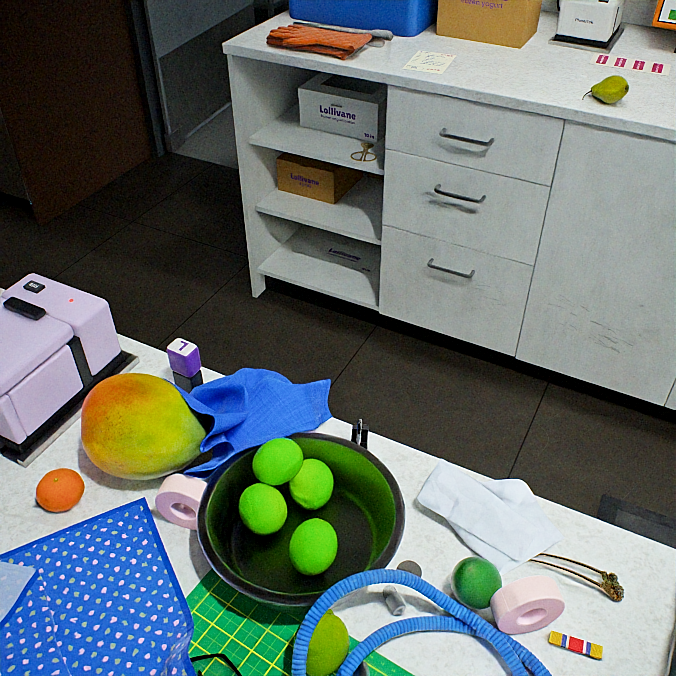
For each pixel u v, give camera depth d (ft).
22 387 2.720
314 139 7.061
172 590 2.404
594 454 6.493
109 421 2.549
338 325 7.913
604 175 5.471
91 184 10.119
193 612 2.343
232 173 10.641
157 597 2.385
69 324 2.915
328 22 6.728
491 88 5.531
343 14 6.608
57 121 9.213
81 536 2.564
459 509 2.554
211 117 11.963
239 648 2.250
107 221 9.610
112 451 2.539
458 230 6.416
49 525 2.612
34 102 8.792
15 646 2.210
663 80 5.687
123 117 10.278
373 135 6.961
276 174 7.834
